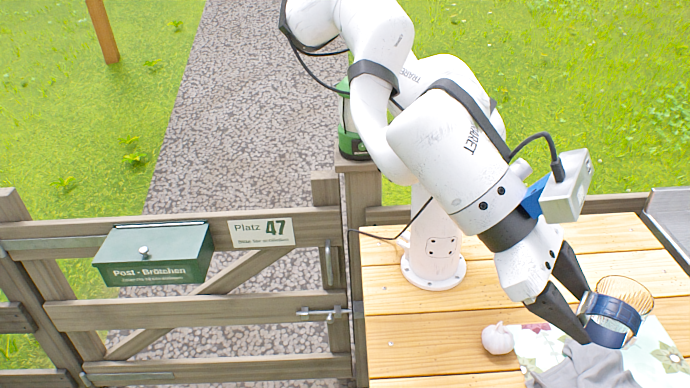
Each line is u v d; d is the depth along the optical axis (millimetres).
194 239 1082
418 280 852
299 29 611
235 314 1336
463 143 407
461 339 752
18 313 1297
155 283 1078
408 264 887
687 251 887
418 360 724
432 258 816
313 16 605
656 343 722
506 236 420
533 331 755
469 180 407
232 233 1155
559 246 443
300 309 1330
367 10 552
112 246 1073
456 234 793
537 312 424
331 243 1185
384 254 929
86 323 1347
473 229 424
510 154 445
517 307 806
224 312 1330
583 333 424
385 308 814
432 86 441
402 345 748
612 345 449
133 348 1463
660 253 891
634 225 964
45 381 1497
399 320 791
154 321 1347
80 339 1424
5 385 1509
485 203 408
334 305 1323
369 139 522
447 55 769
